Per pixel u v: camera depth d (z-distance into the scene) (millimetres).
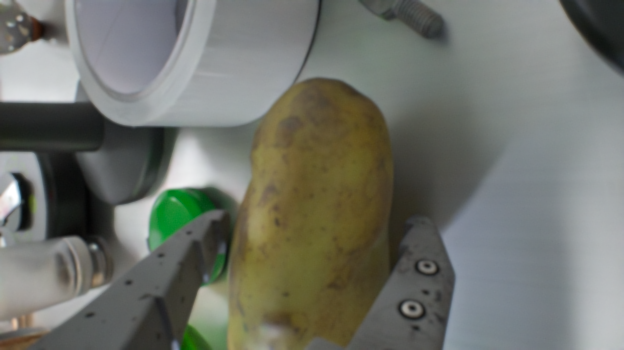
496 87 120
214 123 171
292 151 91
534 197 116
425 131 134
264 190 95
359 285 106
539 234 116
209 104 149
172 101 139
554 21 111
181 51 134
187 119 156
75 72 280
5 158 301
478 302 128
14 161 290
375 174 97
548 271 116
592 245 109
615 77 104
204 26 126
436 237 103
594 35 86
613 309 107
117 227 260
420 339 75
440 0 128
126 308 84
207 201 197
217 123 172
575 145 110
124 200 237
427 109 133
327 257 96
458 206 130
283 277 96
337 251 97
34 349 75
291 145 91
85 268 251
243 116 171
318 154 89
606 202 106
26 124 201
